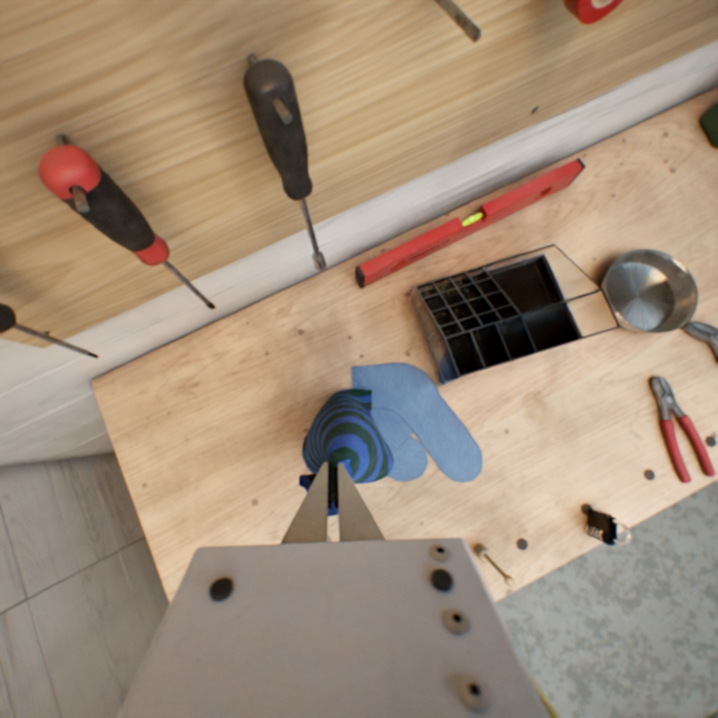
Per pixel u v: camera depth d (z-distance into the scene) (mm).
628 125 677
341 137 343
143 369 613
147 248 284
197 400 601
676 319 584
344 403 427
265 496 570
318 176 379
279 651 80
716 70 635
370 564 103
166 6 197
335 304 627
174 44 214
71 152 213
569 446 574
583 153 673
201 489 574
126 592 969
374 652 80
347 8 240
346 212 506
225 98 258
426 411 584
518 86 394
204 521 565
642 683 1280
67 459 992
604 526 513
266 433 588
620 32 390
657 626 1312
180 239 370
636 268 615
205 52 226
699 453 559
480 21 297
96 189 224
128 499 1143
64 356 512
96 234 315
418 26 275
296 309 627
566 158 672
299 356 611
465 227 619
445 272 634
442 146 431
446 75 333
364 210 523
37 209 269
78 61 201
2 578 708
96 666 800
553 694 1279
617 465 567
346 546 110
